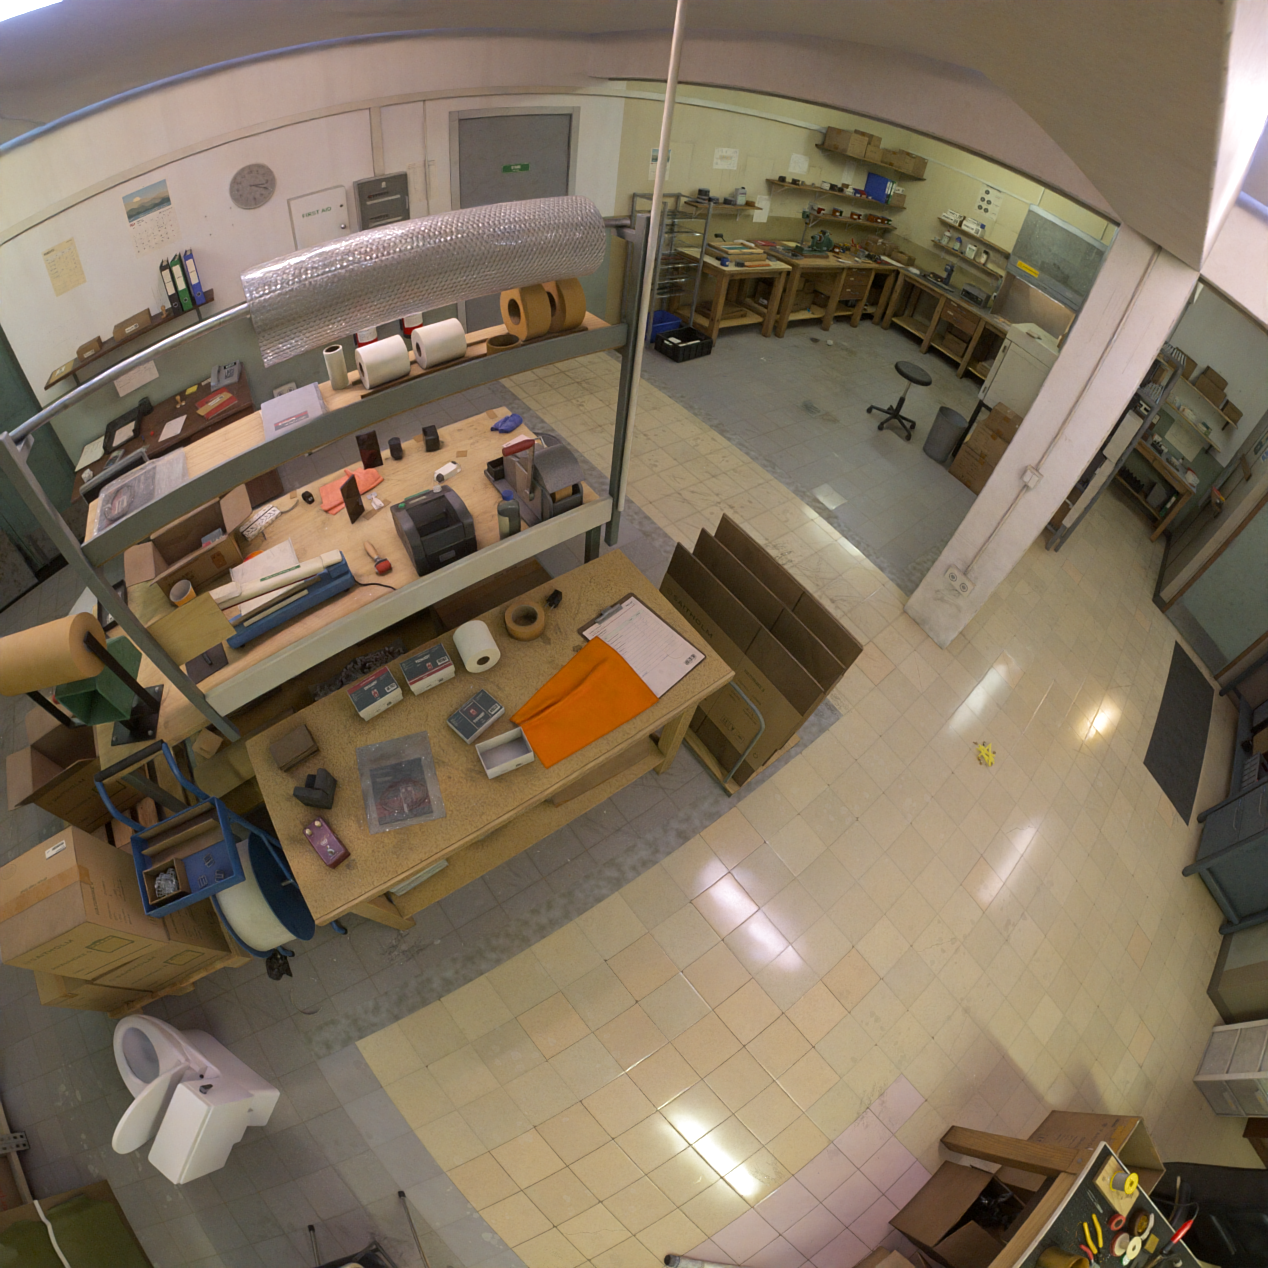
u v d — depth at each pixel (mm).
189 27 652
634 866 2040
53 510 638
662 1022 1694
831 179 4188
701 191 3594
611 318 4376
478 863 1806
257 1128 1210
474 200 2861
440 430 2063
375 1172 1214
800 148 3703
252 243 2199
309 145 1936
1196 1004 1475
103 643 956
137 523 801
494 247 945
